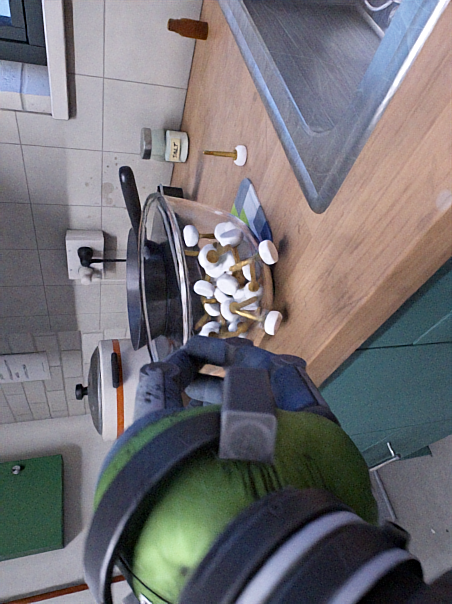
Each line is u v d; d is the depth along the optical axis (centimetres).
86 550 10.8
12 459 182.7
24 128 77.5
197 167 73.4
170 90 77.4
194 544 9.9
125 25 67.0
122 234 105.4
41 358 148.0
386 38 27.3
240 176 53.8
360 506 12.0
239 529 9.3
